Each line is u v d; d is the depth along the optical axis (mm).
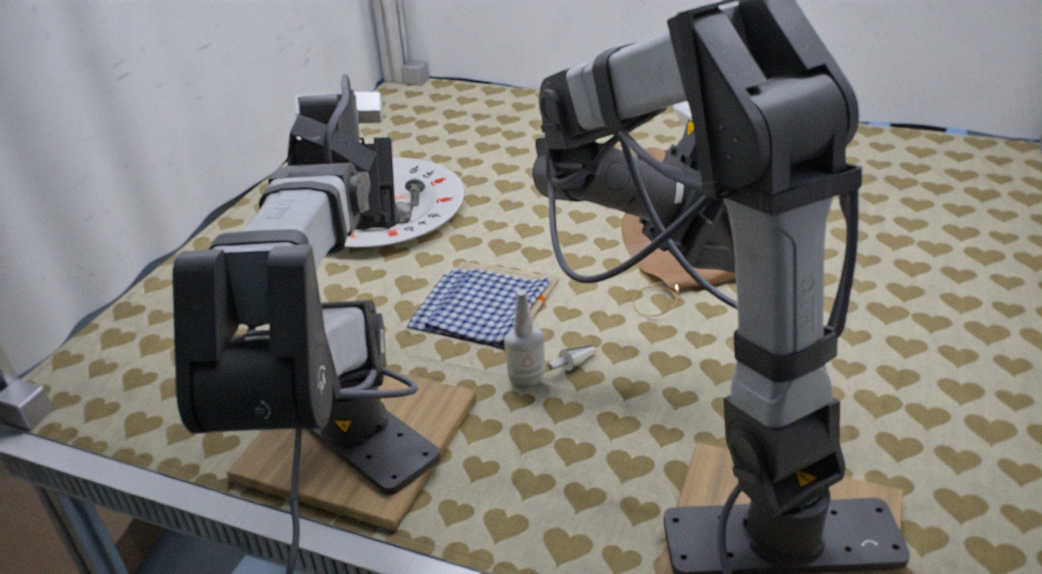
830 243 1181
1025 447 874
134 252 1211
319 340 614
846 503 802
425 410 947
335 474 881
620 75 724
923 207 1239
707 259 898
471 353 1042
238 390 586
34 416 981
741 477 723
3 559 1723
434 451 884
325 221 736
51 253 1082
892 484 847
